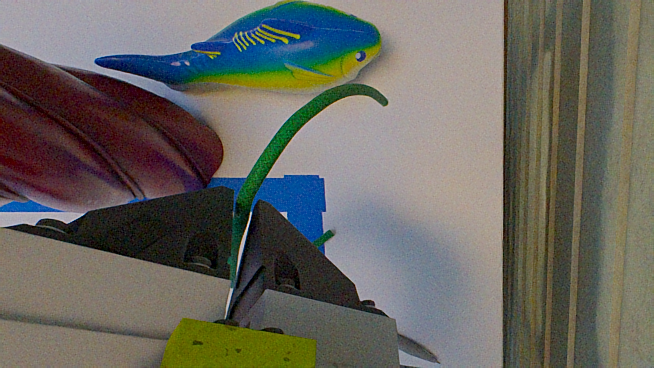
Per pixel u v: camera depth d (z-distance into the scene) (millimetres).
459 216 299
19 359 71
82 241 92
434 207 296
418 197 294
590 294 364
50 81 171
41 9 253
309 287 129
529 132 715
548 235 515
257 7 265
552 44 494
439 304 308
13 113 148
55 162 166
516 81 902
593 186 356
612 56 311
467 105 287
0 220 270
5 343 71
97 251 90
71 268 85
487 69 285
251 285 130
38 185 168
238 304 134
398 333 309
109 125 192
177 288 97
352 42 232
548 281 523
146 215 112
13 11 252
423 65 280
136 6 258
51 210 271
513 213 953
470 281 308
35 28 254
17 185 164
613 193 289
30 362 72
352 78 257
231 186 280
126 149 203
